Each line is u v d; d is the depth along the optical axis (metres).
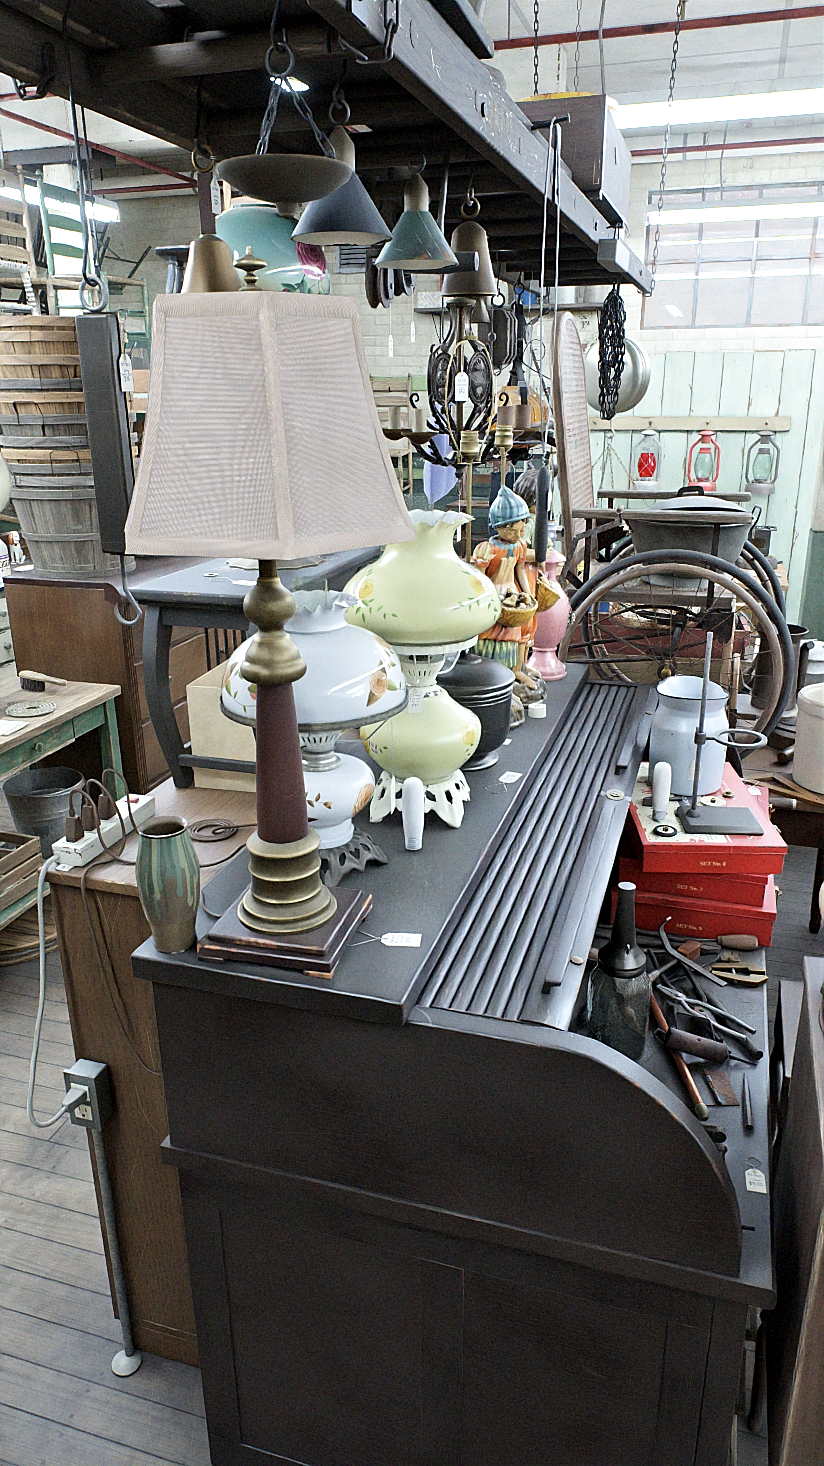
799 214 6.293
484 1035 1.153
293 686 1.257
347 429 1.020
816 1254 1.112
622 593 2.571
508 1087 1.166
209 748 1.847
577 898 1.406
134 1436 1.755
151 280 8.103
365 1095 1.235
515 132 1.518
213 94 1.350
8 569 5.052
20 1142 2.440
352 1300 1.378
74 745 3.668
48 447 3.284
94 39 1.115
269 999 1.209
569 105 2.143
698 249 6.957
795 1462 1.215
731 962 1.773
